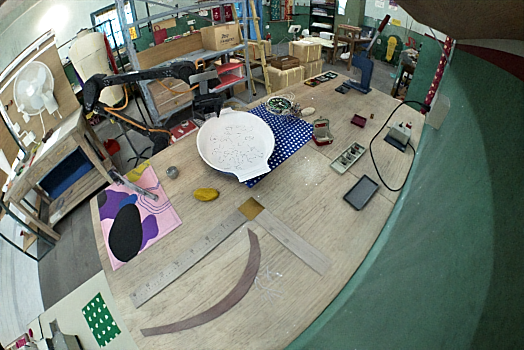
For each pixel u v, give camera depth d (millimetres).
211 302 305
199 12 3058
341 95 866
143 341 214
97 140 1425
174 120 2288
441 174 208
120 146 1991
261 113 750
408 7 245
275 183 513
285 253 381
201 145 584
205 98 596
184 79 571
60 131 876
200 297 311
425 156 389
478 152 109
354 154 574
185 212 454
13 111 476
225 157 575
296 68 2430
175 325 256
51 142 785
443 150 249
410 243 185
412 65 1593
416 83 1420
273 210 457
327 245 387
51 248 916
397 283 141
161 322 258
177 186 511
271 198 481
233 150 595
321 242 393
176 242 396
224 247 393
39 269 694
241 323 276
